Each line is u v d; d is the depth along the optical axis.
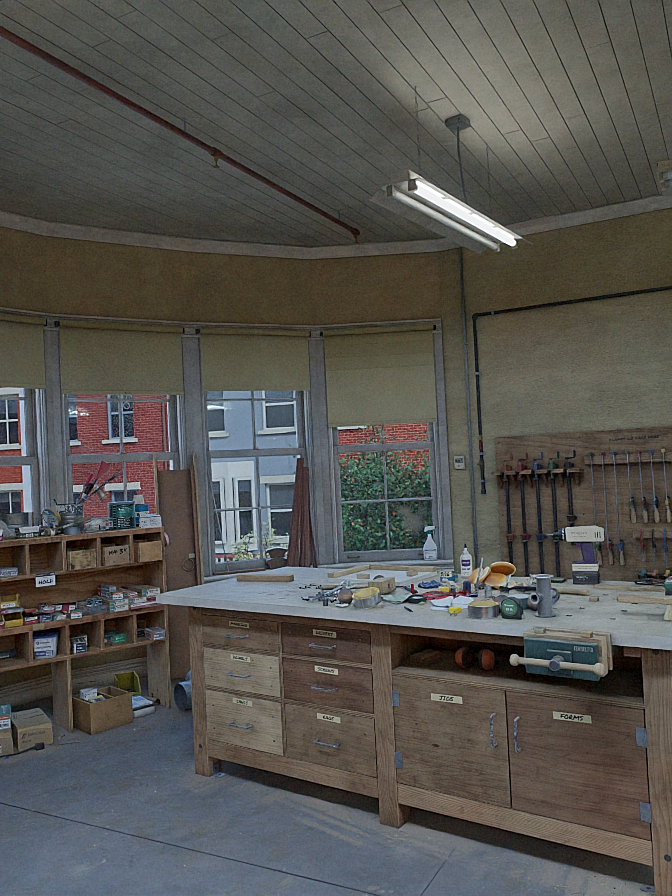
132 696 4.718
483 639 2.741
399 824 2.956
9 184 4.492
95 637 4.471
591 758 2.522
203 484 5.677
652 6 3.017
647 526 5.307
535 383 5.689
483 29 3.121
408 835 2.899
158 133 3.922
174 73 3.343
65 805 3.319
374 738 3.015
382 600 3.032
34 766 3.793
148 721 4.407
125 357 5.403
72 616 4.290
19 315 5.012
